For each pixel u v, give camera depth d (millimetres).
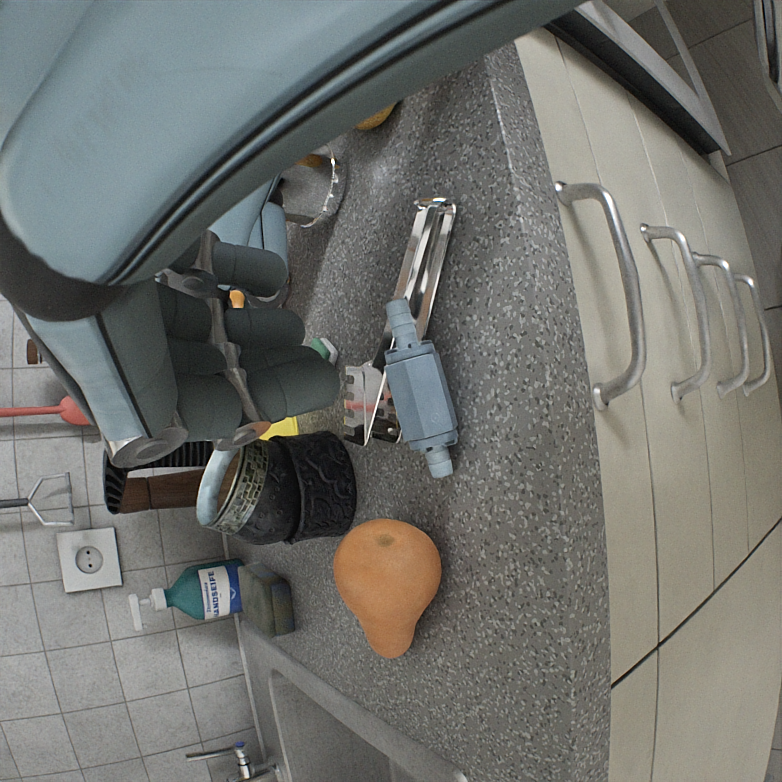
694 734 416
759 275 843
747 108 795
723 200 676
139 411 65
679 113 558
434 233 298
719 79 830
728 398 527
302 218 399
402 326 283
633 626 342
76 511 600
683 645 398
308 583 485
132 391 59
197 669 664
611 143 428
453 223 286
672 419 414
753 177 820
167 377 67
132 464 83
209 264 137
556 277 258
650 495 373
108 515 626
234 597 632
